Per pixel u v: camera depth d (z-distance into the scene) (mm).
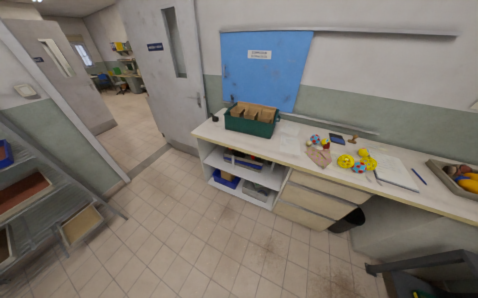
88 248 1111
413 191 614
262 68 1050
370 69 767
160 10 995
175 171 1894
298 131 1087
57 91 925
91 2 3481
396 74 720
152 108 2194
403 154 847
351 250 1095
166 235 1232
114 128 2921
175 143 2215
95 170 1335
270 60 987
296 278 970
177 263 1058
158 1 958
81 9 3917
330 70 873
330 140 974
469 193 547
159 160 2072
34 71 796
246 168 1281
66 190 1144
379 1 593
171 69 1325
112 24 4321
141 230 1259
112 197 1541
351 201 785
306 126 1155
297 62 914
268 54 967
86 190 936
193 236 1232
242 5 870
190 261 1072
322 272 989
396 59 684
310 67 919
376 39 678
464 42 533
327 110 1036
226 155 1272
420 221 666
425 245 716
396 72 715
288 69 968
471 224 496
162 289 923
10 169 821
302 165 785
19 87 752
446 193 596
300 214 1118
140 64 1548
